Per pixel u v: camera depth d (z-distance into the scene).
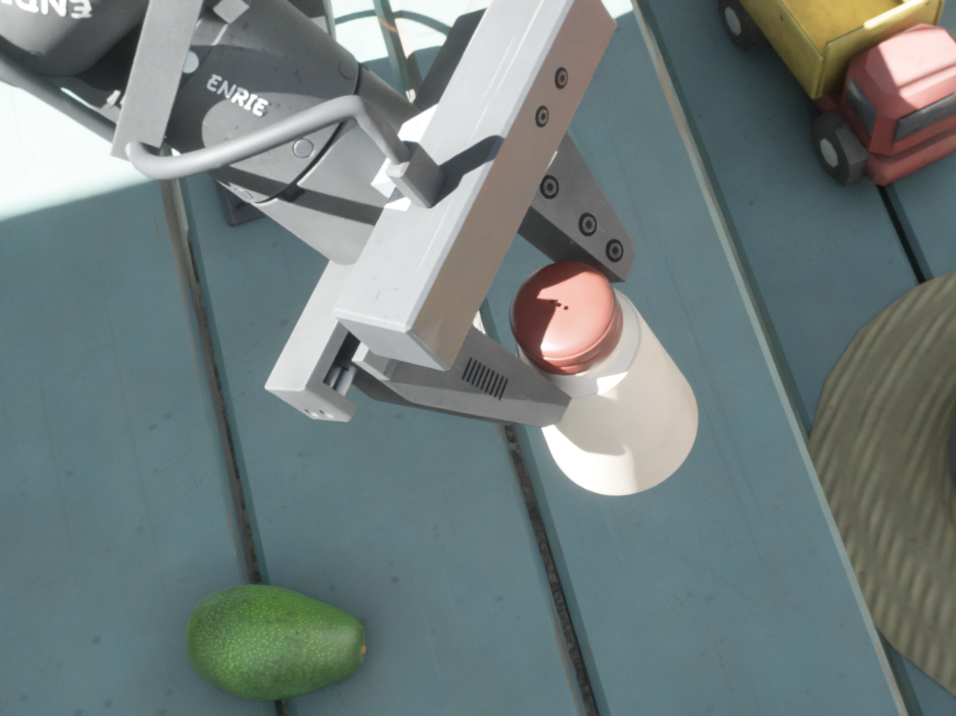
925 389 1.169
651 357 0.590
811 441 1.177
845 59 1.207
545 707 0.807
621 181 0.936
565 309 0.615
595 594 0.830
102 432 0.894
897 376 1.181
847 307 1.223
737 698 0.801
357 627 0.805
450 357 0.465
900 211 1.258
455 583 0.839
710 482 0.851
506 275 0.915
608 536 0.843
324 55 0.495
